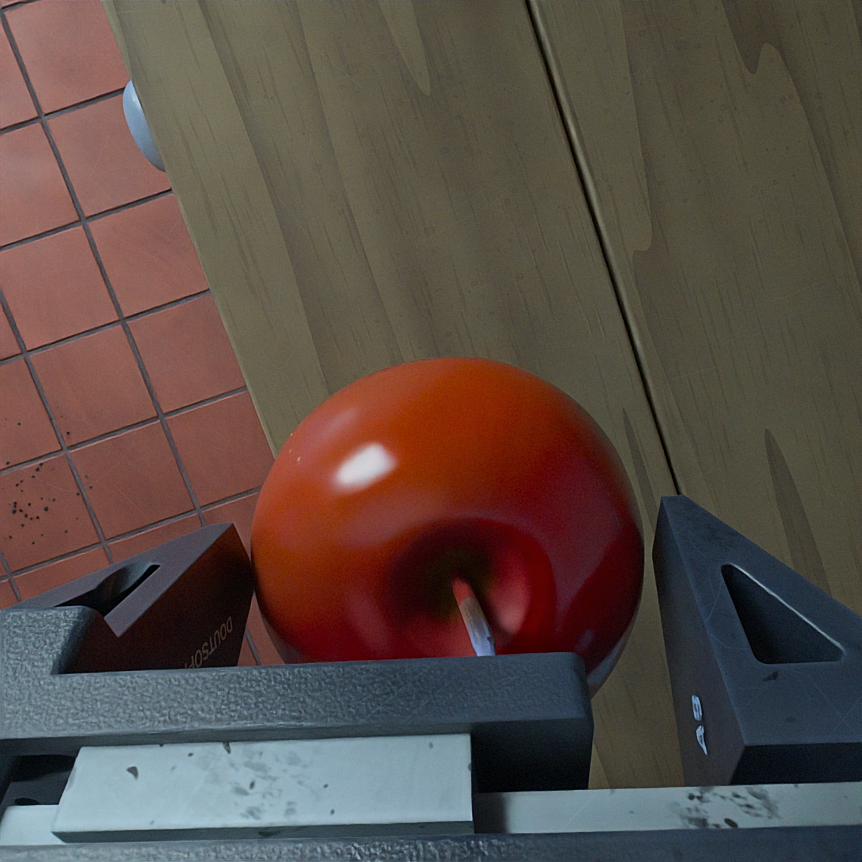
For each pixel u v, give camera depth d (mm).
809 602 101
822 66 229
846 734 86
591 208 233
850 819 64
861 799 65
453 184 226
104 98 1022
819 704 90
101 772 69
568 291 232
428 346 231
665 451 244
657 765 252
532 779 75
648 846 57
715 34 226
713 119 229
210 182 222
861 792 66
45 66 1011
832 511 245
